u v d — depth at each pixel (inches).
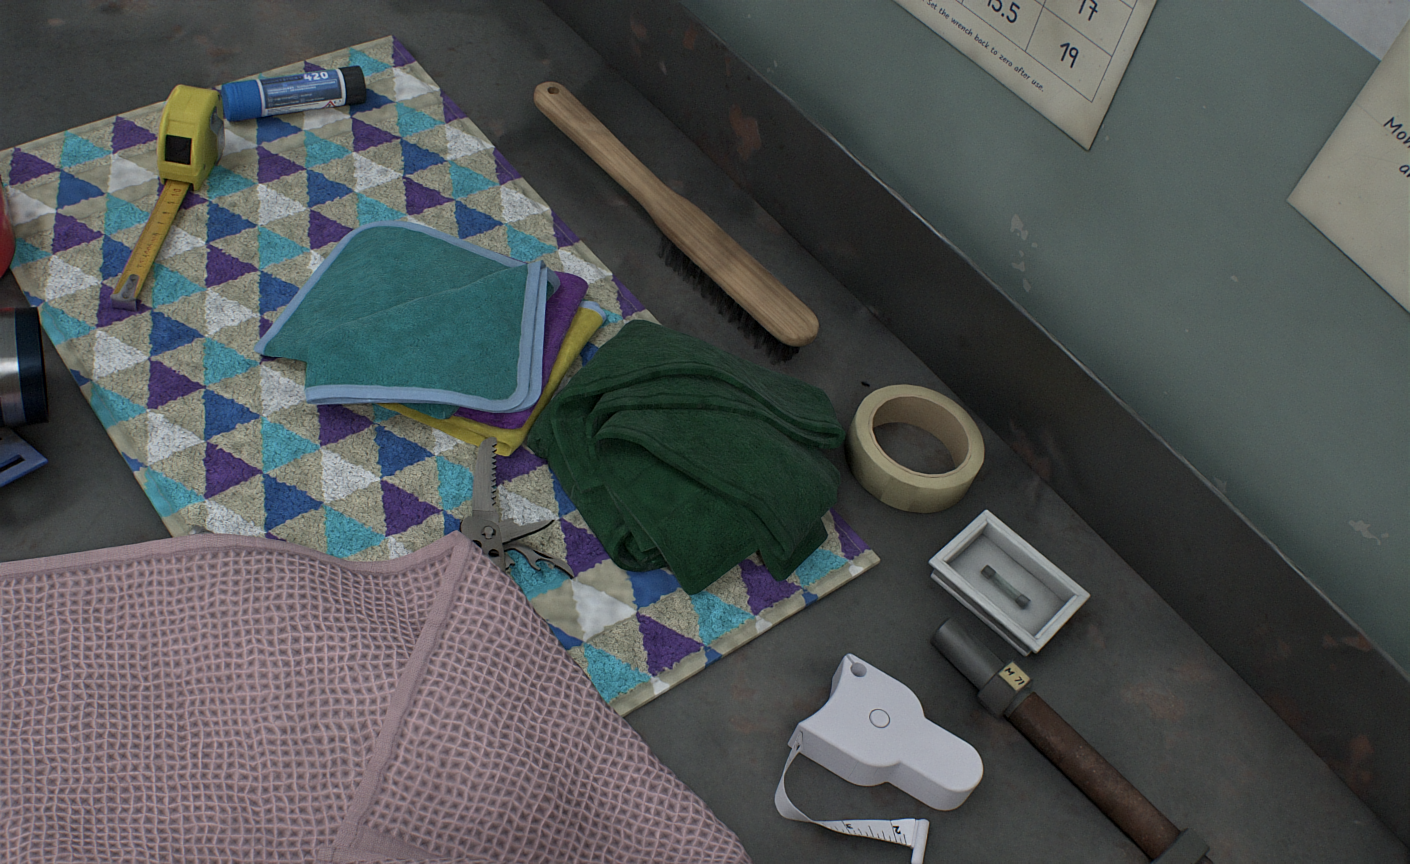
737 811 27.32
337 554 29.05
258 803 25.34
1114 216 31.43
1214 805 29.43
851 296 37.39
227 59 38.78
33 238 32.90
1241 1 26.87
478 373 31.45
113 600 27.27
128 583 27.44
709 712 28.62
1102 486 33.00
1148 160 30.12
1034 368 33.30
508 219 36.48
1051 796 28.85
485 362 31.68
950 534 32.85
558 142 39.10
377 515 29.86
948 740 28.14
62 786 24.63
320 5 41.16
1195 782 29.72
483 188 37.06
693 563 29.96
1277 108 27.18
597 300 35.20
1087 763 28.48
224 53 38.92
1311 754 30.76
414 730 25.90
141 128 36.05
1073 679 30.87
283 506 29.53
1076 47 30.38
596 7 41.27
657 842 26.24
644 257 36.79
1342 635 29.04
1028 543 33.14
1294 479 30.21
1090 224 32.06
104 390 30.51
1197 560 31.52
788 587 30.75
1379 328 27.22
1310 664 30.00
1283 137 27.33
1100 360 33.37
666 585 30.20
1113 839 28.45
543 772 26.08
